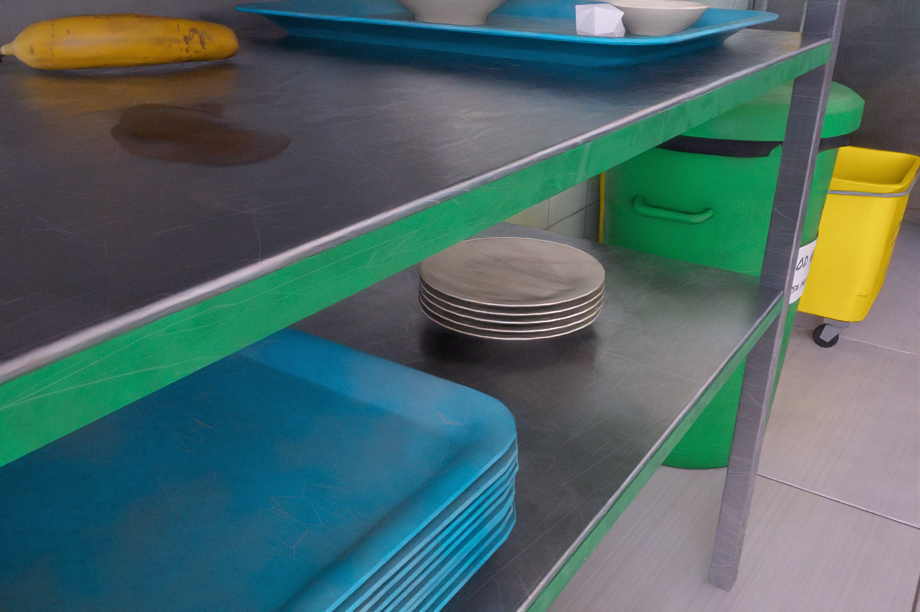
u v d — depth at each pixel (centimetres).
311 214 26.9
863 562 111.8
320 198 28.5
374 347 75.5
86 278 21.7
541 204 140.1
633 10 68.7
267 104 44.0
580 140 38.0
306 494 44.6
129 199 28.1
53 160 32.8
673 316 82.4
